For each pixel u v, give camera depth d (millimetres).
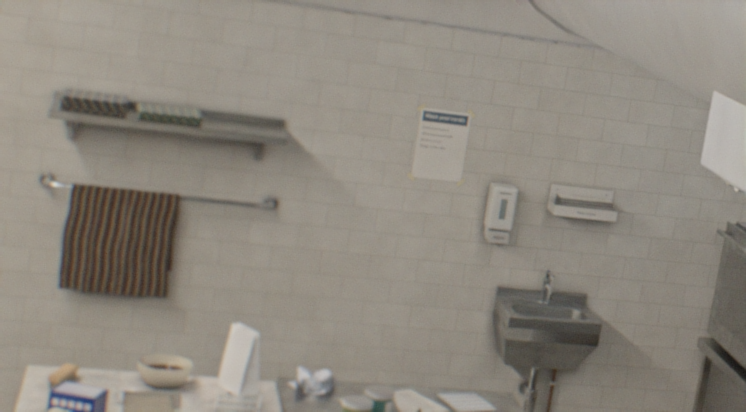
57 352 6237
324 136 6393
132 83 6118
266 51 6252
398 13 6391
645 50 1091
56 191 6112
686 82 1035
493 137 6616
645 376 7063
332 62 6342
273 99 6299
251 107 6279
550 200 6710
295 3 6249
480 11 6495
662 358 7071
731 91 922
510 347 6553
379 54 6395
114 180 6171
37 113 6032
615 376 7017
